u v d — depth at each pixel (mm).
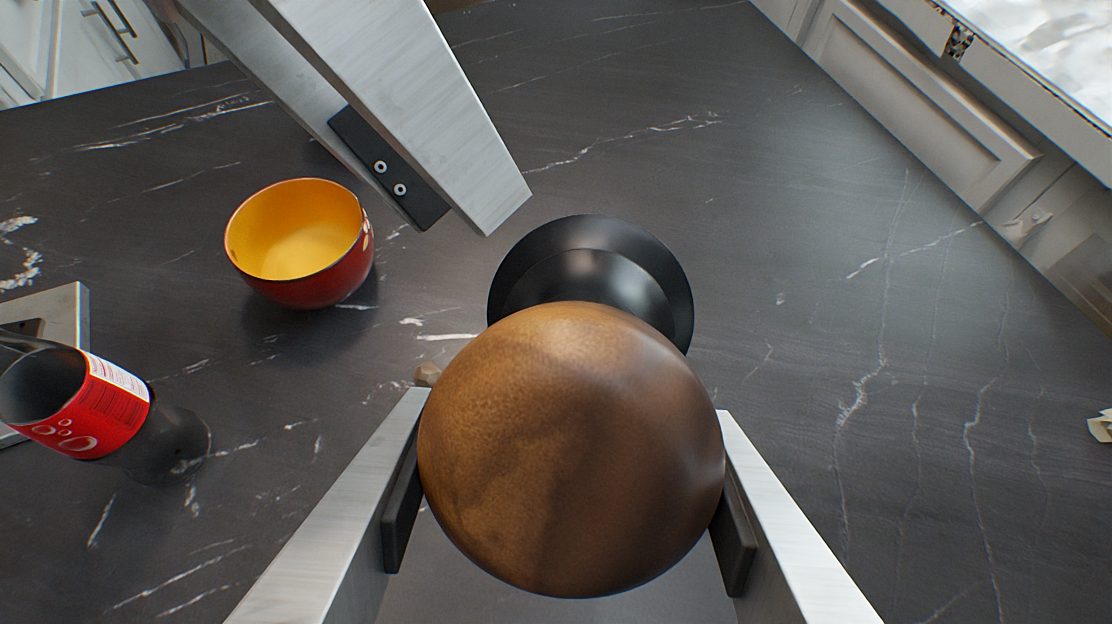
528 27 737
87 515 412
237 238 471
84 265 527
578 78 684
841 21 767
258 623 56
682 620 383
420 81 85
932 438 454
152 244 542
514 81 679
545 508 78
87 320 492
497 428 76
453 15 748
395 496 80
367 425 451
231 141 617
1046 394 476
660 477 76
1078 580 401
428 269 532
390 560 79
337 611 62
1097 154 536
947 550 410
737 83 684
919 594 394
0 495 418
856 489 432
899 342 500
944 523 420
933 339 502
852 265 543
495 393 76
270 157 605
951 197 592
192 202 570
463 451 77
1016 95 585
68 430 320
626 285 145
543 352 76
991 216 682
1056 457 448
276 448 440
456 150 91
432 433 81
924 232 567
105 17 1089
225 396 462
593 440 75
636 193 587
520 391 75
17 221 553
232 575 393
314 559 64
